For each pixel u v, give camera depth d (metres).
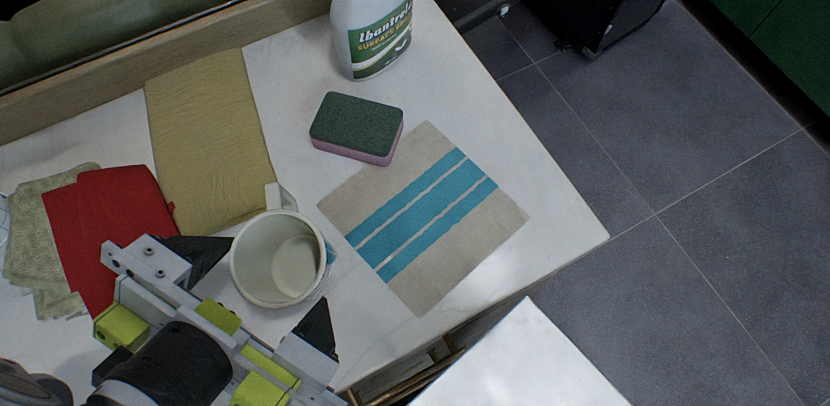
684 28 1.803
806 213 1.510
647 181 1.550
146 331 0.359
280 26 0.696
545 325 0.510
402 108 0.656
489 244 0.580
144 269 0.359
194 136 0.625
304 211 0.596
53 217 0.537
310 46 0.696
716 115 1.652
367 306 0.551
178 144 0.619
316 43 0.699
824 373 1.320
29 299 0.551
